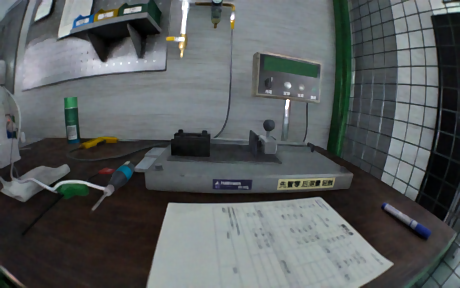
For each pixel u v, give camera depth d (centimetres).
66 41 55.7
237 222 25.9
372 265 14.8
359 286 12.5
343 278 14.3
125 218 24.0
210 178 33.1
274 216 27.5
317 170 37.1
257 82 47.5
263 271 17.0
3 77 33.1
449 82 40.7
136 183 35.4
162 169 33.8
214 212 28.2
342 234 21.9
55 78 60.1
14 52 49.1
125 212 25.5
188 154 41.1
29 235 13.7
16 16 38.7
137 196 30.6
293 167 38.5
